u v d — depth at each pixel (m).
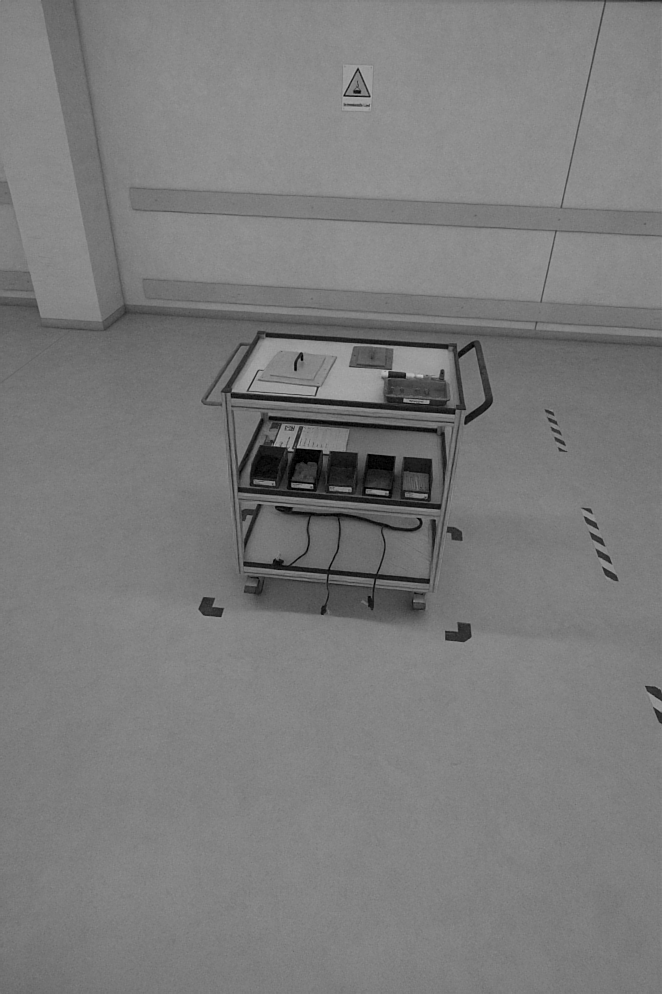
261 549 2.428
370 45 4.046
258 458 2.259
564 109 4.121
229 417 1.987
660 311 4.752
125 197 4.748
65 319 4.884
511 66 4.024
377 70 4.117
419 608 2.297
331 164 4.461
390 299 4.934
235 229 4.788
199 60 4.199
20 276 5.176
